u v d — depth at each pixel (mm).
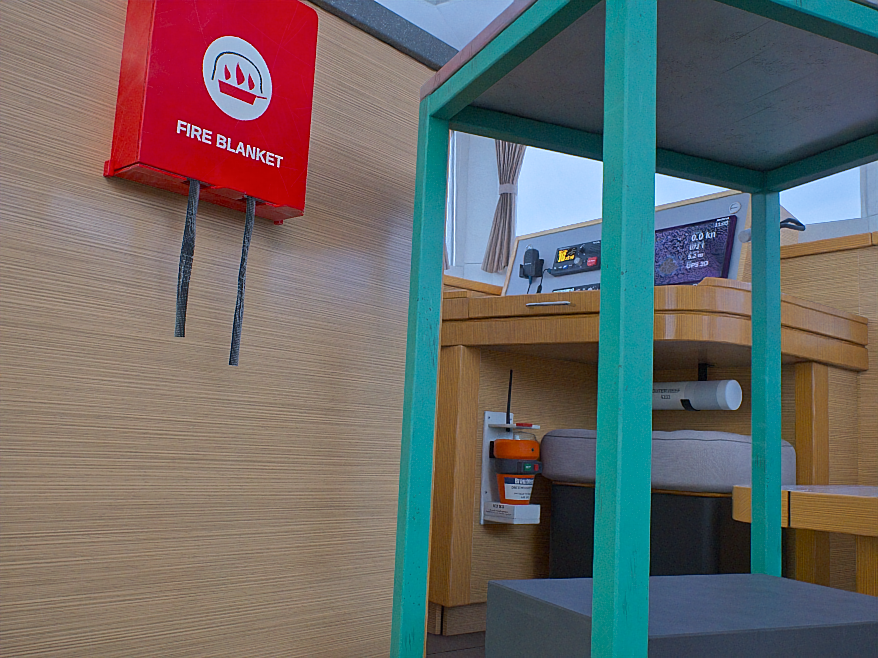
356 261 936
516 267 2944
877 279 2085
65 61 694
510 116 861
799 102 800
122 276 723
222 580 783
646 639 483
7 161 654
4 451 642
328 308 901
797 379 1976
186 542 757
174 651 742
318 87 906
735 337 1709
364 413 933
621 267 504
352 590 906
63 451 677
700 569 1704
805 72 737
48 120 681
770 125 860
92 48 712
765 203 991
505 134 860
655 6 535
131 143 699
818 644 614
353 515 913
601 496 500
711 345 1773
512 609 711
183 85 724
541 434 2145
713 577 838
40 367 666
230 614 788
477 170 3240
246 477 810
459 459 1939
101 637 692
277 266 852
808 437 1938
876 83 751
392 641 771
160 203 755
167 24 715
